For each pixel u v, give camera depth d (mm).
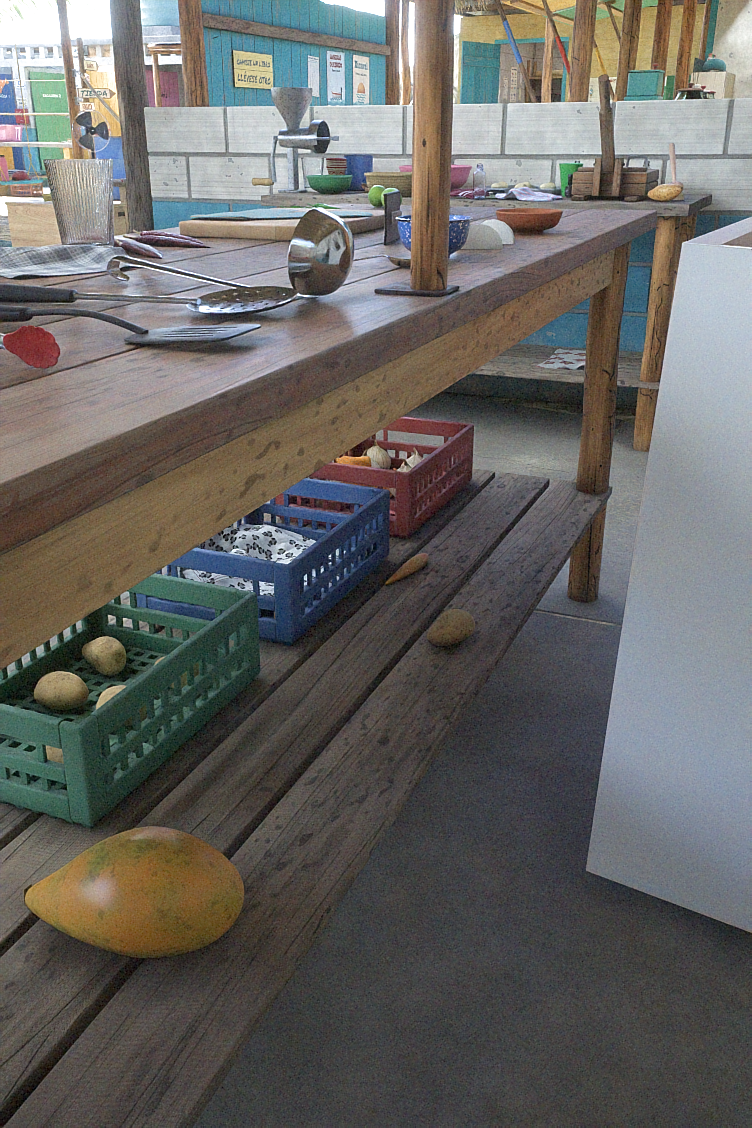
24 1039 929
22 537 520
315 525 1985
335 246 1000
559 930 1428
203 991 978
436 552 1987
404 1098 1184
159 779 1294
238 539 1881
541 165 3888
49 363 737
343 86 9384
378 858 1567
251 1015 952
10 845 1177
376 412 1078
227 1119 1161
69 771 1171
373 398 1065
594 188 3362
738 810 1353
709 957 1383
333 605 1738
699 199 3388
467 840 1606
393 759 1334
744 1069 1222
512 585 1844
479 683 1522
